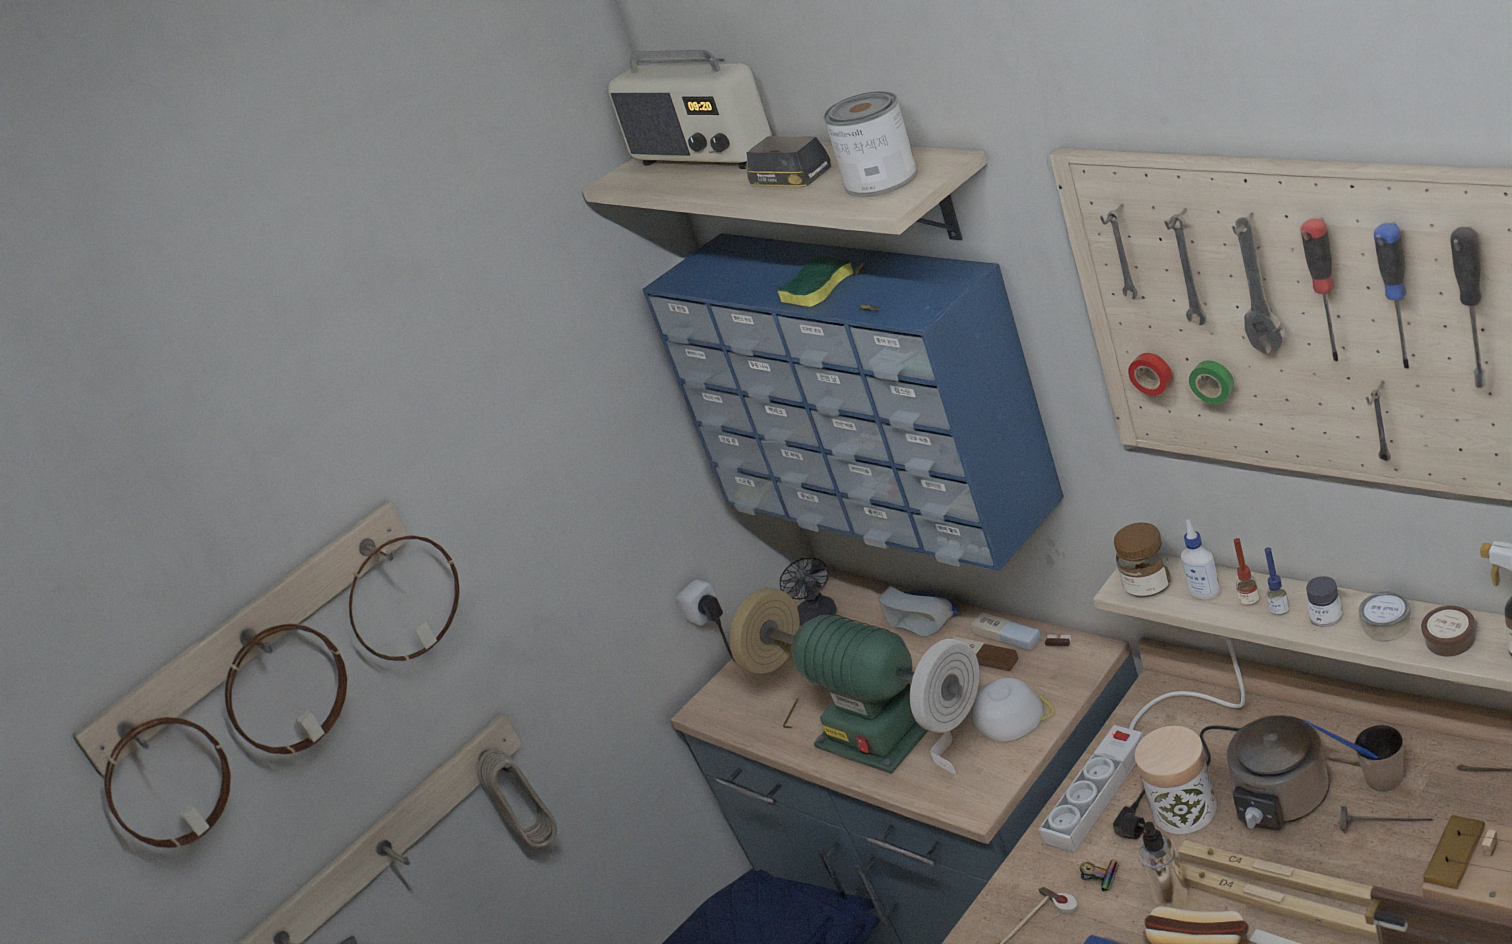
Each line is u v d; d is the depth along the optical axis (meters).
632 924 2.448
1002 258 2.286
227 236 1.878
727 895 2.476
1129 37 2.000
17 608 1.572
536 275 2.337
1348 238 1.941
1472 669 2.021
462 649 2.187
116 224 1.737
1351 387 2.041
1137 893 2.068
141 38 1.770
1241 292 2.063
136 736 1.653
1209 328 2.118
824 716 2.391
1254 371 2.112
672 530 2.580
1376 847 2.067
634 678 2.491
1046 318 2.295
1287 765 2.119
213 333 1.855
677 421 2.595
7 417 1.590
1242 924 1.926
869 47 2.235
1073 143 2.123
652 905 2.493
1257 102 1.946
